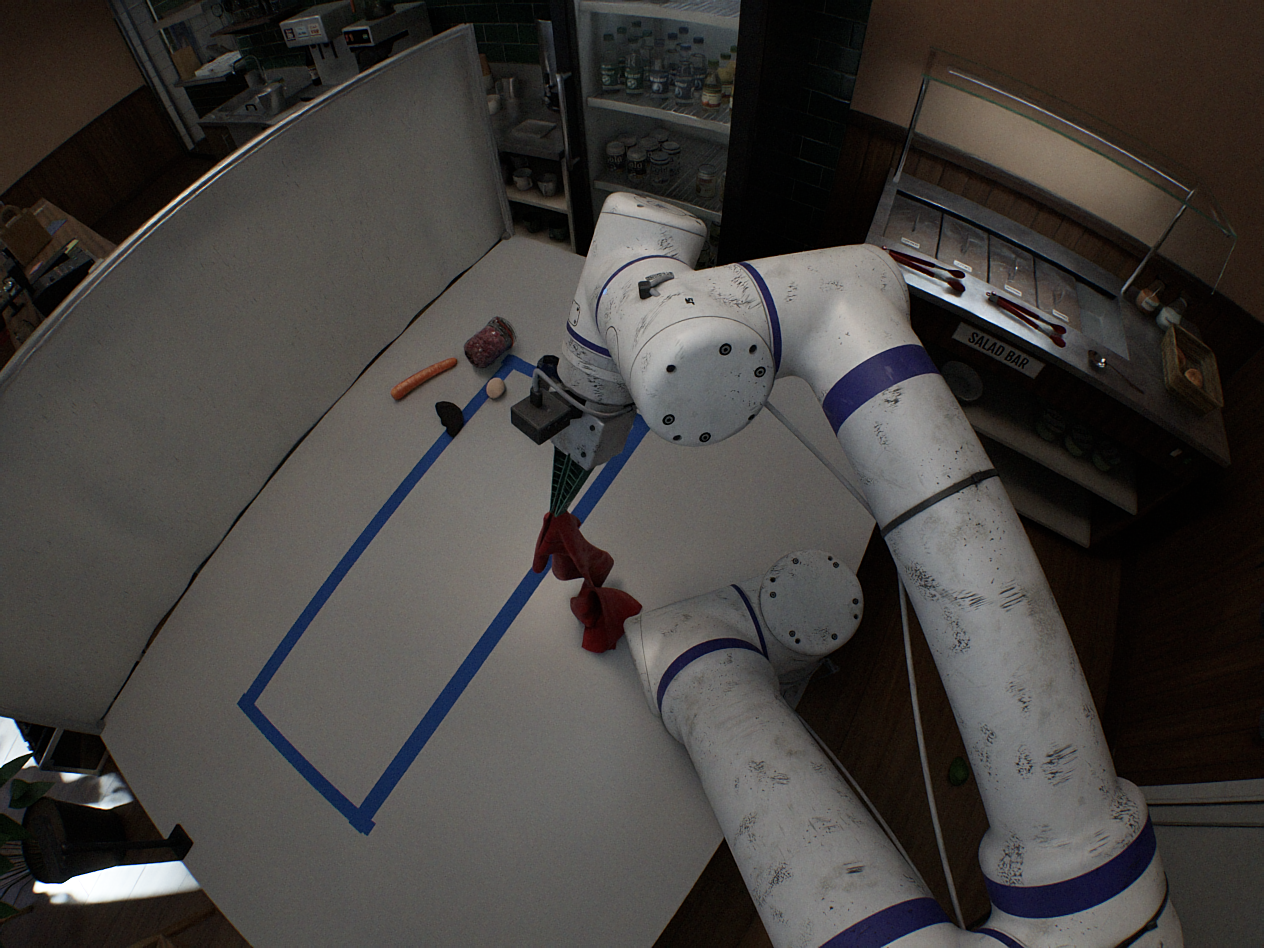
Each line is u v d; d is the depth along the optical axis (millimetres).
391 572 1055
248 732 860
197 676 914
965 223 1504
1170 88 841
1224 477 1213
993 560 286
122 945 963
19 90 2286
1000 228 1478
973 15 1066
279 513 1129
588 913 712
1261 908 439
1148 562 1531
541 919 704
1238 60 644
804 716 1556
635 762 859
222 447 1015
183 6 2344
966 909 1136
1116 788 213
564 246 2167
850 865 305
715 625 690
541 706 916
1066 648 257
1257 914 439
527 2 1727
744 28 998
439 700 919
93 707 805
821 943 257
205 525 1031
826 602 707
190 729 849
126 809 1273
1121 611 1577
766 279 381
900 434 336
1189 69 763
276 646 963
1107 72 941
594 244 467
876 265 392
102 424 714
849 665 1631
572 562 873
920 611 326
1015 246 1460
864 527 1076
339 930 663
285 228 938
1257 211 869
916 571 323
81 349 626
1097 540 1605
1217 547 1152
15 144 2498
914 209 1530
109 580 809
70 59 2573
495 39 1944
